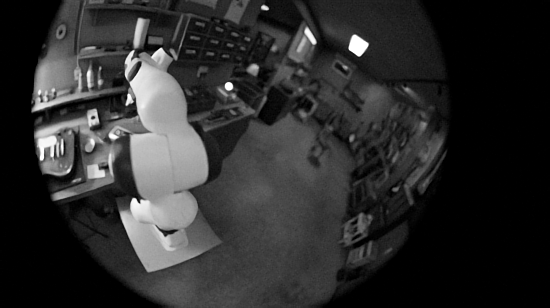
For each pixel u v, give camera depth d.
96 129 0.577
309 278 0.772
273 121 3.307
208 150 0.249
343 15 1.589
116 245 0.519
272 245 1.182
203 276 0.677
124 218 0.451
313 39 3.281
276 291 0.628
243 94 2.008
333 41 3.516
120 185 0.149
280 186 2.027
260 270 0.872
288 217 1.586
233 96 1.599
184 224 0.206
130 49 0.700
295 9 2.055
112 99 0.820
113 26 0.574
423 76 0.834
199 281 0.613
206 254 0.903
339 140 4.686
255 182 1.932
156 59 0.503
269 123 3.386
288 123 3.945
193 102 1.137
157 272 0.526
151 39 0.778
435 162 0.598
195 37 0.996
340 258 1.011
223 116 1.303
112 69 0.740
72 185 0.260
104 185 0.402
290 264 0.972
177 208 0.209
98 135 0.545
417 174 0.932
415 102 1.721
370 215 1.228
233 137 1.720
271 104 3.256
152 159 0.183
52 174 0.167
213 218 1.281
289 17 3.856
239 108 1.570
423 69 0.744
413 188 0.900
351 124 4.558
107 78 0.738
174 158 0.206
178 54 0.981
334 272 0.796
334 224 1.606
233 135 1.680
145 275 0.430
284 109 3.339
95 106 0.678
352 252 1.016
